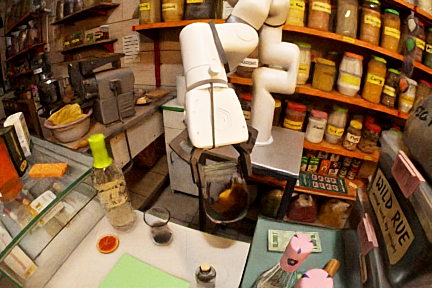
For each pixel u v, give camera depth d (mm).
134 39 1582
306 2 1083
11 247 207
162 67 1653
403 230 204
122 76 1044
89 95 907
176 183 1788
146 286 334
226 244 457
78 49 1800
